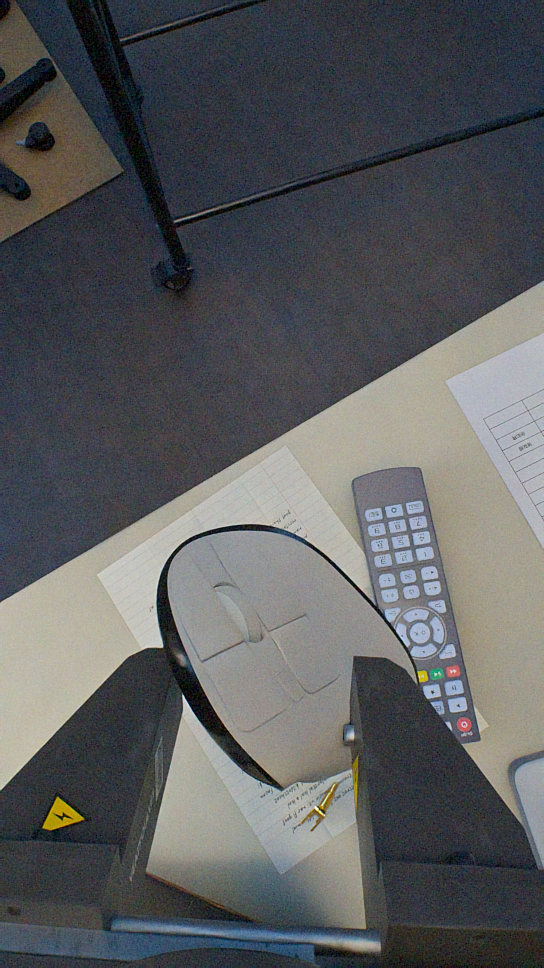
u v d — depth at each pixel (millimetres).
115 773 152
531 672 423
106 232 1479
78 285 1454
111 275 1452
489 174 1424
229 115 1522
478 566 442
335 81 1517
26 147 1522
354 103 1498
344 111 1495
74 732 164
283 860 411
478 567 441
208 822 420
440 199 1421
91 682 448
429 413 469
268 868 411
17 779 150
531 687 421
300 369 1360
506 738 415
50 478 1356
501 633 430
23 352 1429
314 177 1214
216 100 1535
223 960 99
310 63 1535
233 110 1524
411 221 1415
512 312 480
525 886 120
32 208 1506
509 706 420
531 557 440
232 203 1218
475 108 1466
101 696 176
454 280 1374
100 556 467
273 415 1343
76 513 1334
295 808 417
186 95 1546
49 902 116
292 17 1572
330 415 475
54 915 118
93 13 789
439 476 458
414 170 1443
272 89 1528
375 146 1466
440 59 1505
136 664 188
